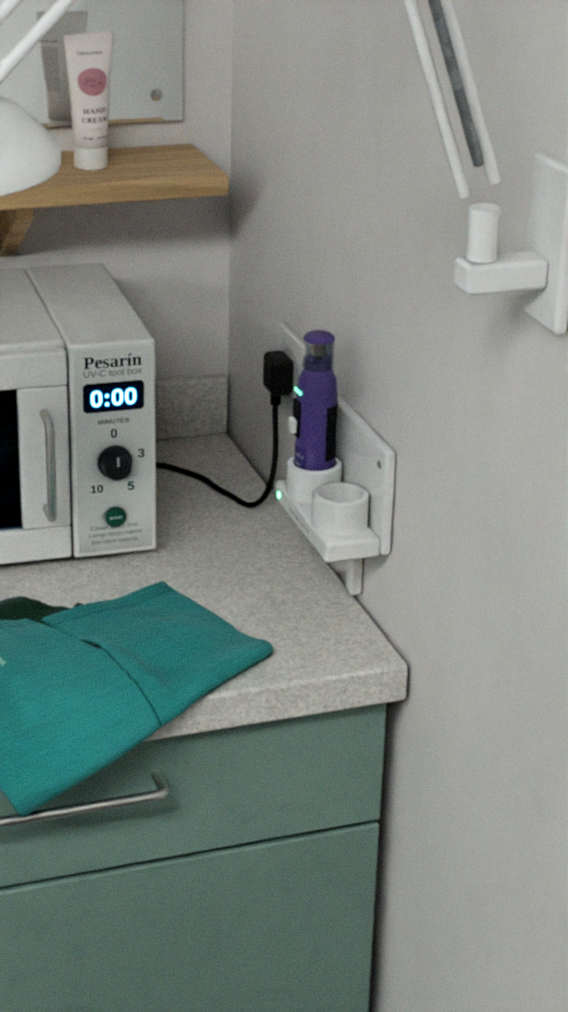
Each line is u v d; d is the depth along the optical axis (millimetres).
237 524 1929
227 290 2096
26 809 1561
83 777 1565
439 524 1578
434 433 1565
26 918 1673
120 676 1597
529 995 1511
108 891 1691
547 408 1354
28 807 1561
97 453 1788
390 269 1618
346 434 1741
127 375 1763
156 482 2020
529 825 1472
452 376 1515
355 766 1724
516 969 1531
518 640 1451
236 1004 1799
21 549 1806
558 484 1351
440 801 1652
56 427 1762
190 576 1819
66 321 1795
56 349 1737
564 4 1257
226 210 2055
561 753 1399
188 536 1901
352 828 1757
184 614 1732
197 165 1921
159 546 1878
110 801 1605
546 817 1439
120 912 1705
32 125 1124
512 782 1494
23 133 1105
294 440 1932
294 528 1924
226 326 2114
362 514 1685
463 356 1489
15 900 1661
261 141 1921
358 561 1766
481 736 1544
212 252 2070
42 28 1122
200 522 1931
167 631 1679
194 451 2100
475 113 1240
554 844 1431
